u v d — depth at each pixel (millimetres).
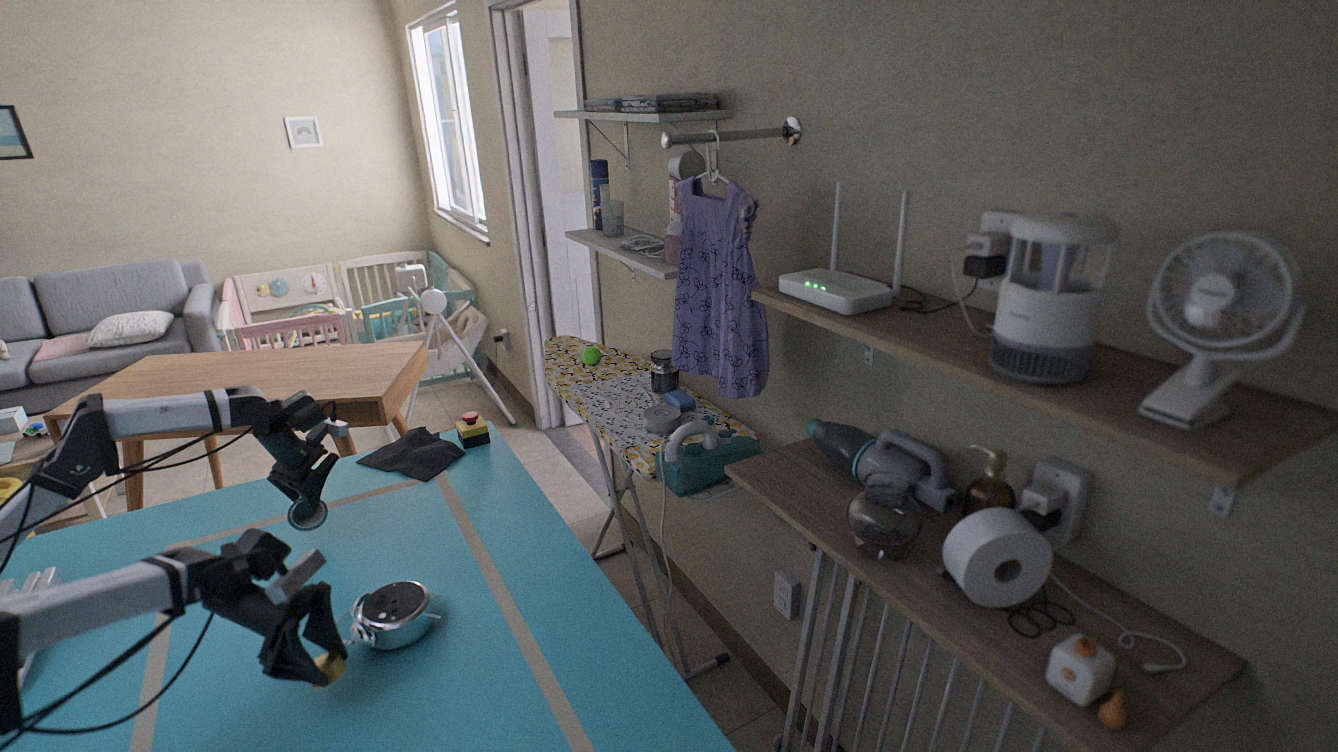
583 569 1300
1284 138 734
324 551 1377
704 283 1476
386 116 4901
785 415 1666
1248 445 682
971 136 1060
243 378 2514
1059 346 803
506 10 2903
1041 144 967
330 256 5019
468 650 1119
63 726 1006
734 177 1633
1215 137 787
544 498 1532
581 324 3557
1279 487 808
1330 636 797
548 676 1064
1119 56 856
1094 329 804
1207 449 677
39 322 4122
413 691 1045
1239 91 759
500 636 1146
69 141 4106
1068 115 925
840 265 1380
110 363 3862
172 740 978
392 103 4893
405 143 5020
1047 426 1056
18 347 3984
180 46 4215
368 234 5098
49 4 3874
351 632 1097
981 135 1045
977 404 1161
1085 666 805
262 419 1232
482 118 3388
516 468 1659
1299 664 831
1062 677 833
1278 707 861
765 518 1857
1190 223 828
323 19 4530
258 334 3691
